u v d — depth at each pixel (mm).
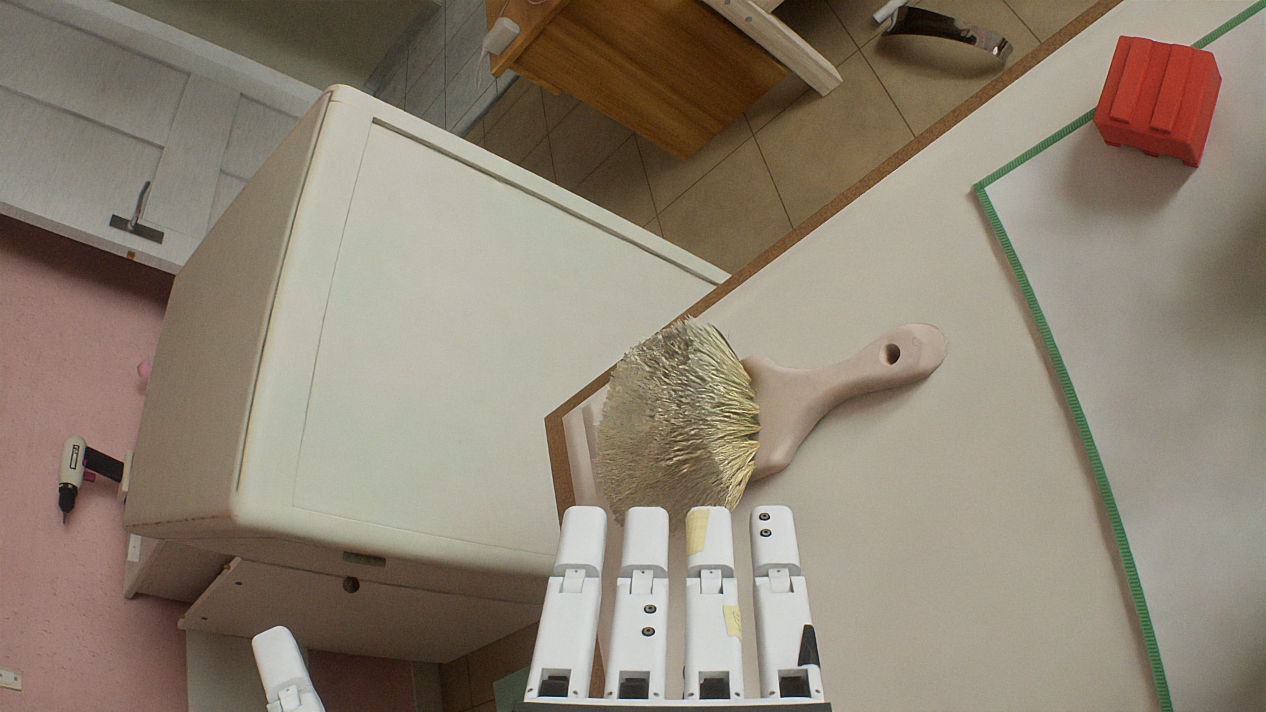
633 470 410
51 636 1324
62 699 1270
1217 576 232
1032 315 324
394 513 692
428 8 3503
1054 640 276
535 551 790
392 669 1912
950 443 338
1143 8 306
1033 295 323
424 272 764
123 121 1813
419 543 695
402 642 1765
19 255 1670
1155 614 246
